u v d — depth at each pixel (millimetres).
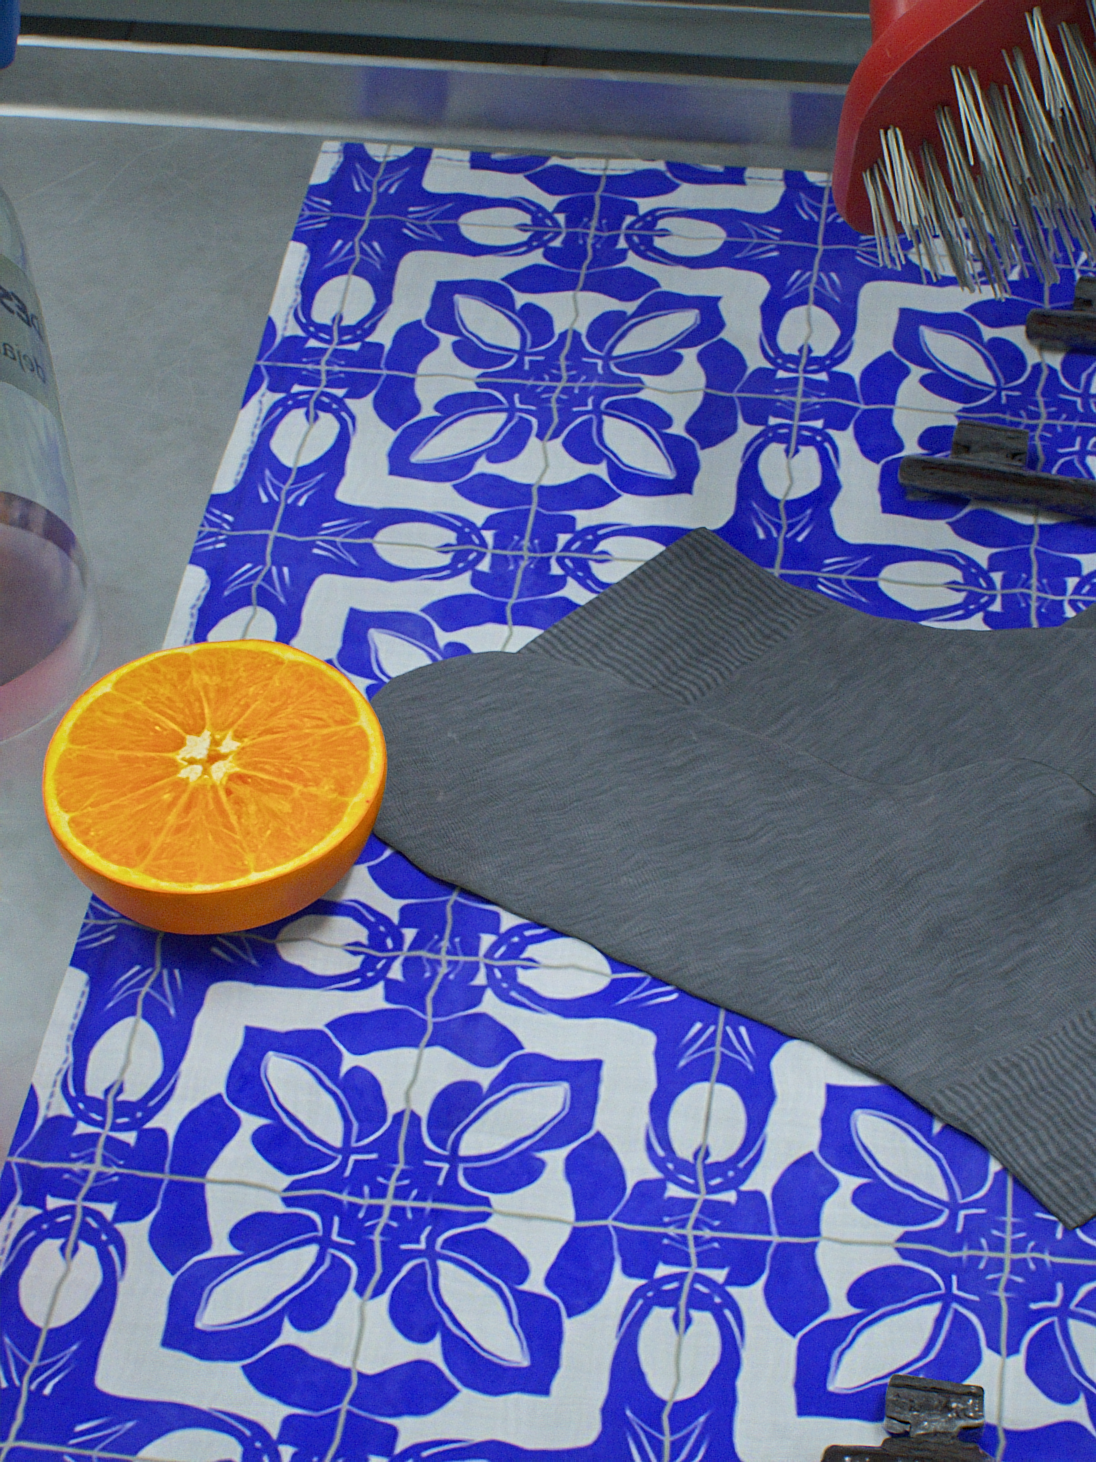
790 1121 576
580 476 698
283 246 762
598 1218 563
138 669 618
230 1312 552
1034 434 704
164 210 773
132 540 691
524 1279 554
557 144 786
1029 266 746
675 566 675
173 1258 560
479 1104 579
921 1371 539
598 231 760
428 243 759
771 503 691
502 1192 566
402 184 775
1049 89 519
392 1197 567
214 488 700
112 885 582
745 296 742
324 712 608
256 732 605
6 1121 583
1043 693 643
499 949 605
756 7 1927
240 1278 556
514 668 652
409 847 622
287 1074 586
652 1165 570
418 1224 562
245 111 795
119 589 680
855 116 551
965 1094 576
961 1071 580
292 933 610
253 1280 556
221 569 682
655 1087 582
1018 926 597
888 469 697
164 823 590
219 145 791
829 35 1939
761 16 1929
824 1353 542
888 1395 527
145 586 681
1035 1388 536
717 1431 532
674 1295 551
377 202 771
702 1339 545
